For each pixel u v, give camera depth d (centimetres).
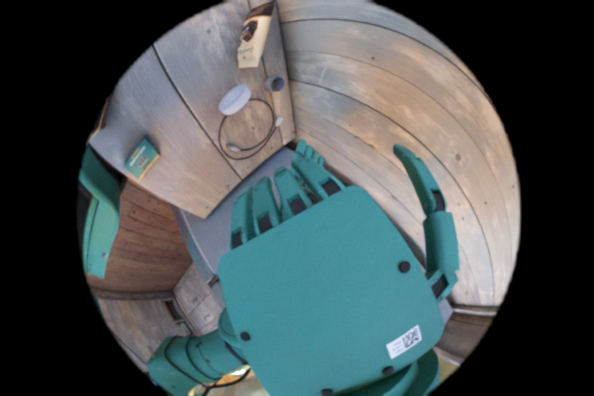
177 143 19.2
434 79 5.3
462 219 15.8
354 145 32.7
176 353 5.8
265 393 69.1
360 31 5.7
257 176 49.2
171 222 80.3
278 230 5.8
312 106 31.4
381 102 17.4
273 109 32.3
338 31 7.6
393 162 26.6
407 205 31.6
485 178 6.4
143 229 56.7
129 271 47.8
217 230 44.1
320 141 42.3
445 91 5.3
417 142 17.7
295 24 8.4
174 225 84.6
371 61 11.0
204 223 45.3
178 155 21.3
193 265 131.7
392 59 8.0
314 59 17.1
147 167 14.8
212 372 6.3
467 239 15.6
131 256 49.3
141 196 46.5
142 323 35.3
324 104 28.1
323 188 7.4
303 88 27.3
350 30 6.4
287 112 36.7
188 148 22.4
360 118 24.5
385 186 34.6
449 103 6.3
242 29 6.8
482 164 6.1
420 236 33.7
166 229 78.5
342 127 30.8
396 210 37.2
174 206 49.3
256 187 11.6
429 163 18.2
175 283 121.9
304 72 22.0
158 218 66.9
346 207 5.4
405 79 9.8
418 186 6.3
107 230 13.0
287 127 42.2
